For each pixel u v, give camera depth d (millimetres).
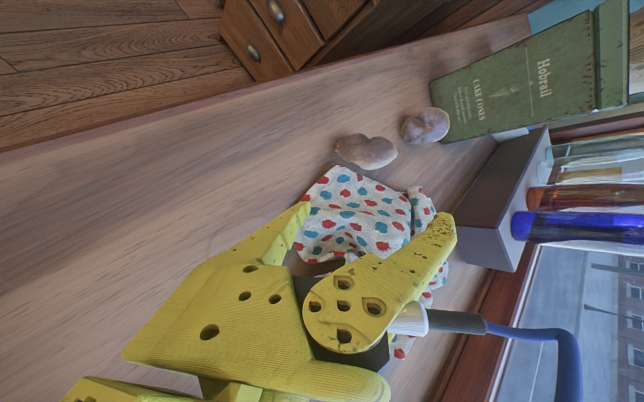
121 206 121
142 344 53
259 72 981
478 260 357
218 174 151
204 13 985
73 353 111
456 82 288
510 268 327
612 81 199
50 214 106
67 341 109
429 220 213
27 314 102
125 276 122
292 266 184
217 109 151
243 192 161
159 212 131
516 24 590
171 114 135
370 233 169
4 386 98
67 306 109
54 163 107
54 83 722
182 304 62
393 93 268
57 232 108
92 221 115
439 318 57
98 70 784
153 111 132
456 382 315
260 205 168
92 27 775
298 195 188
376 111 249
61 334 108
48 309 106
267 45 842
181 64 932
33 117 696
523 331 54
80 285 112
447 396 306
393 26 794
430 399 311
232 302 53
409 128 262
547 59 222
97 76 782
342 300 51
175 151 136
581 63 208
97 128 116
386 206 204
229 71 1047
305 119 193
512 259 323
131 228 124
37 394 104
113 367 119
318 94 201
